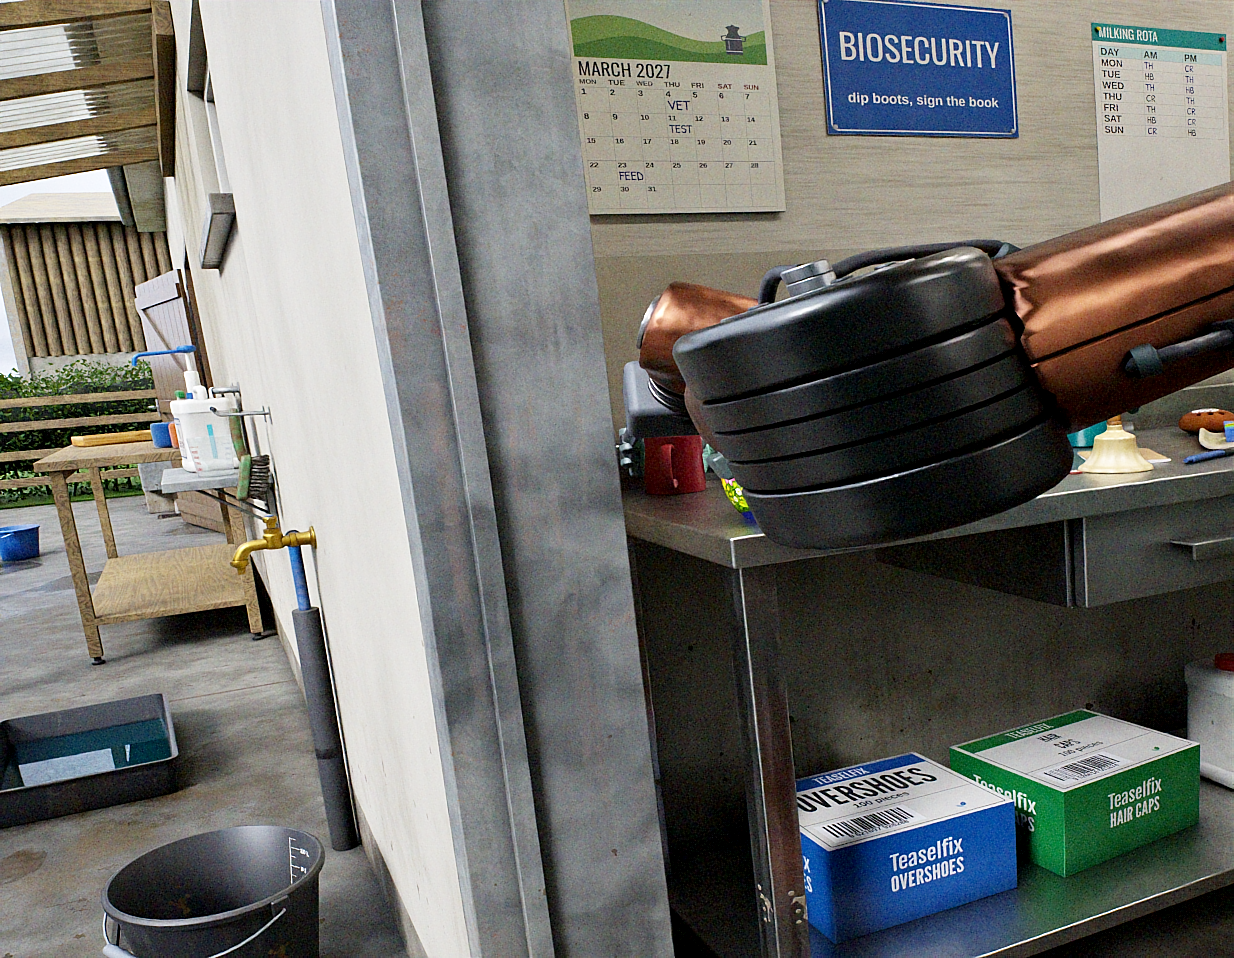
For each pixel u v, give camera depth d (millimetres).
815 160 1471
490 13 887
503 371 934
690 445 1321
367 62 856
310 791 2273
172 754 2362
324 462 1479
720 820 1566
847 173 1493
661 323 645
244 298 2258
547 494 966
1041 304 304
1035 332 301
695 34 1371
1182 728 1874
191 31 2342
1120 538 1196
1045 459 301
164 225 8726
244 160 1703
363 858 1938
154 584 4012
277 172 1342
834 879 1256
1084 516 1139
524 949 1023
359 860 1931
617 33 1332
